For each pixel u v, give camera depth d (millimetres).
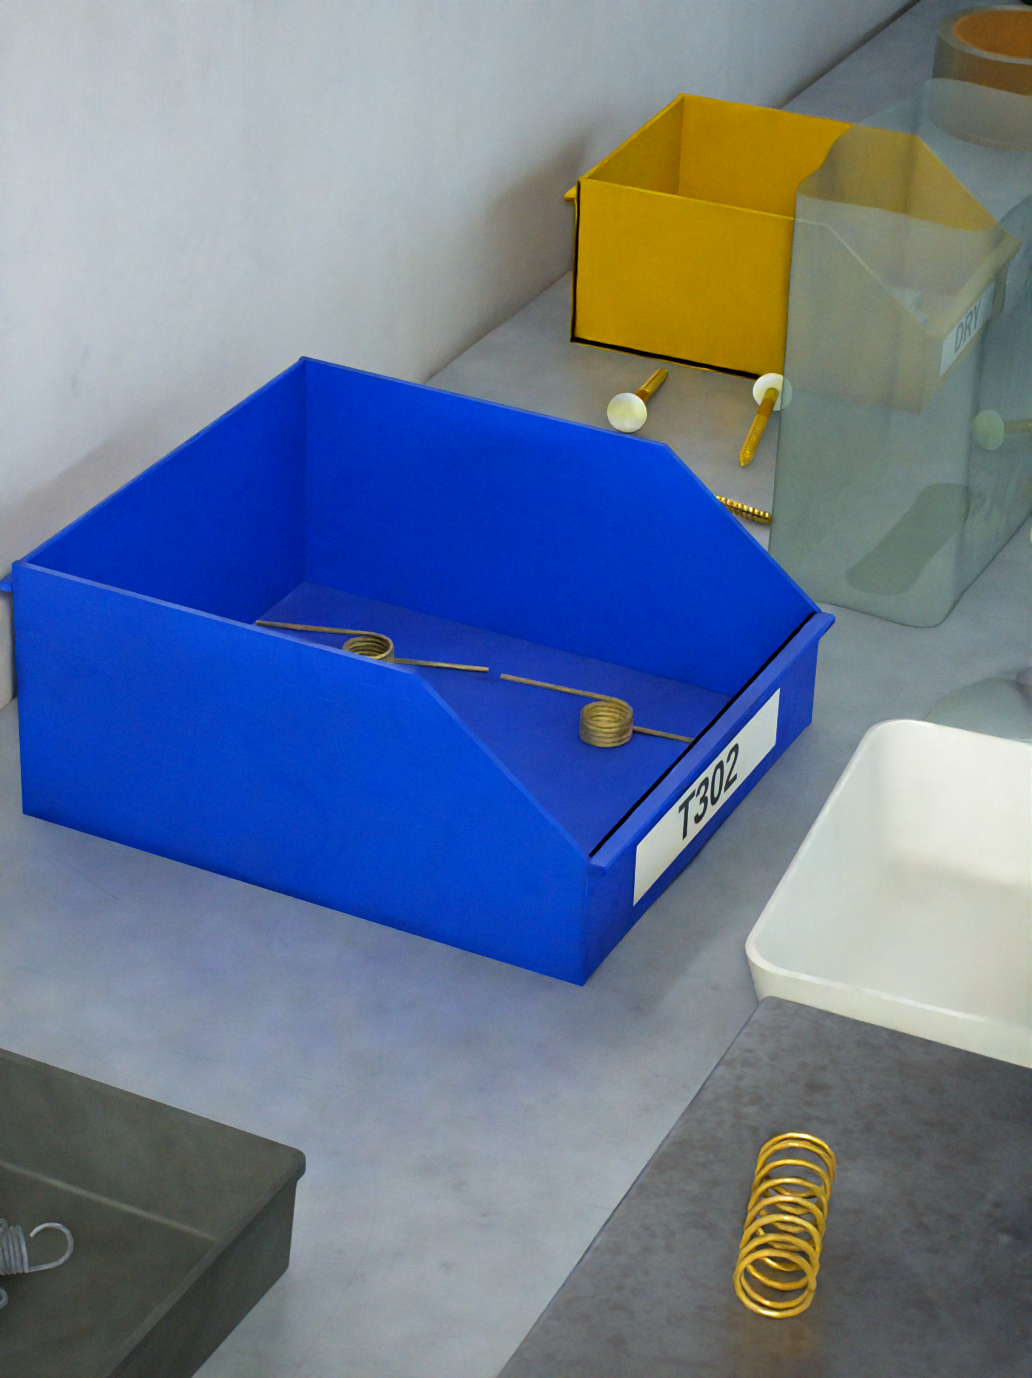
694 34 1768
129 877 1187
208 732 1164
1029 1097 903
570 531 1303
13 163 1221
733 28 1815
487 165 1580
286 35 1378
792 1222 826
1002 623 1369
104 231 1289
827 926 1146
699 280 1552
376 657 1297
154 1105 1007
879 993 1052
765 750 1252
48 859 1195
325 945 1154
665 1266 838
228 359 1402
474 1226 1027
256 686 1145
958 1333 820
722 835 1223
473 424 1302
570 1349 810
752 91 1863
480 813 1126
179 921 1164
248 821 1173
